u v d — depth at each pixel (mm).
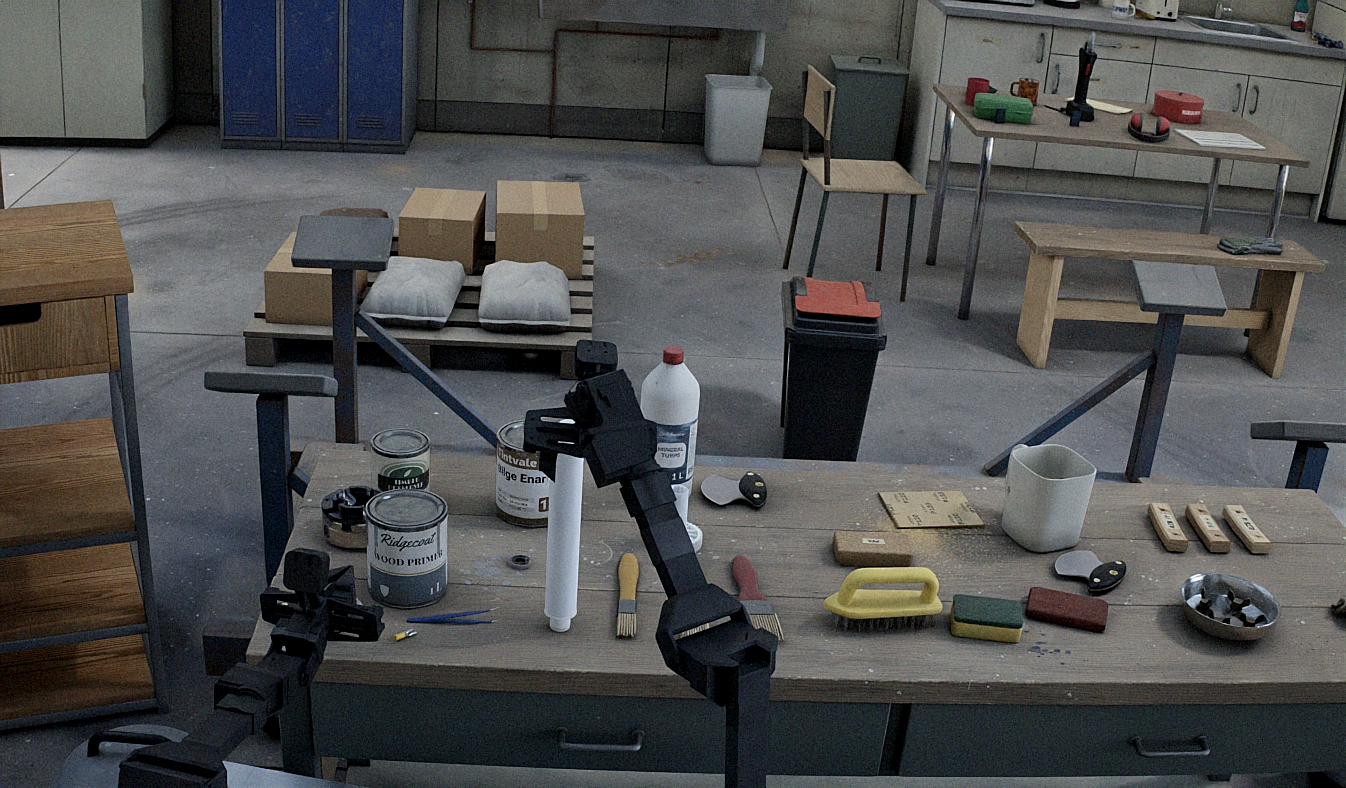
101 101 6795
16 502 2841
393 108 6943
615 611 2018
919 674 1922
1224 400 4952
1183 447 4577
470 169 6875
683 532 1580
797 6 7242
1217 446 4601
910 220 5474
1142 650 1999
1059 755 1991
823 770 1985
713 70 7370
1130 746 1991
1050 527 2214
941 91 5672
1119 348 5329
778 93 7430
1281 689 1945
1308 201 7199
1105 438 4600
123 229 5840
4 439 3084
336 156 6964
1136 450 3679
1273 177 7073
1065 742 1982
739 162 7209
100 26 6641
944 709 1948
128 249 5624
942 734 1966
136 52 6703
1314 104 6914
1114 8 6796
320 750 1947
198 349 4777
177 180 6492
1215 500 2436
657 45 7307
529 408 4527
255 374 2589
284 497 2729
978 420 4662
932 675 1921
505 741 1947
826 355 4082
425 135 7399
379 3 6727
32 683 2964
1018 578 2164
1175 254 4931
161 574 3518
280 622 1705
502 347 4681
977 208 5299
